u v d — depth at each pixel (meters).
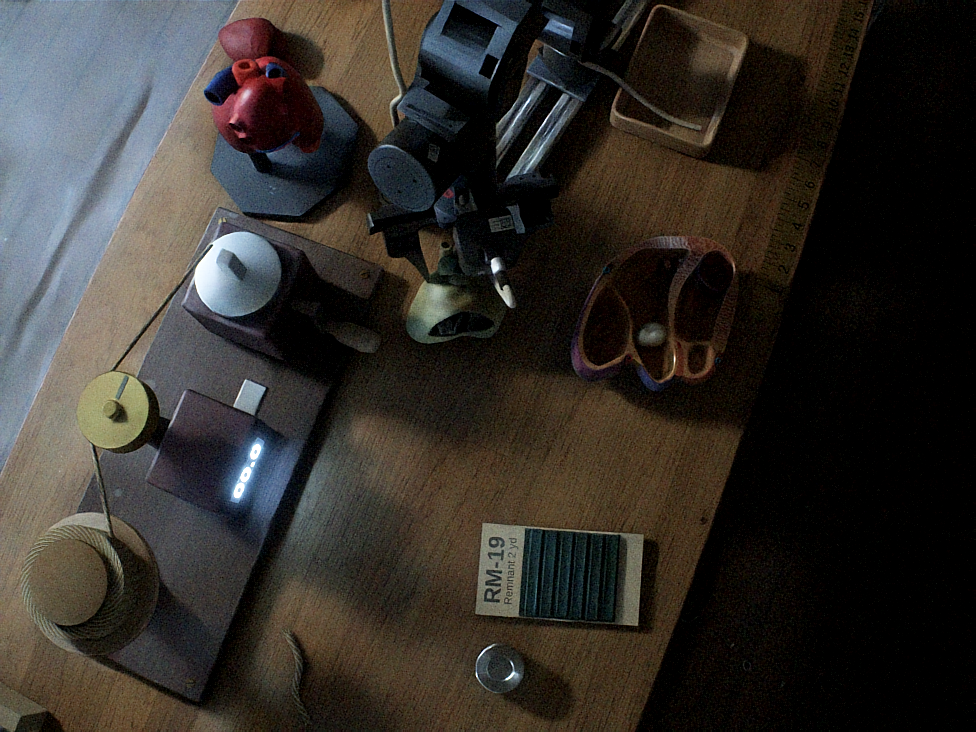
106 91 2.035
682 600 0.897
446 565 0.907
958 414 1.847
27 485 0.926
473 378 0.950
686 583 0.901
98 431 0.788
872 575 1.773
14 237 1.953
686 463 0.928
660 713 1.718
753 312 0.964
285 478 0.909
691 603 1.766
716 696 1.724
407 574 0.905
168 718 0.871
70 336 0.963
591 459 0.930
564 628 0.892
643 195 0.995
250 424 0.857
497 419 0.940
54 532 0.763
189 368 0.936
